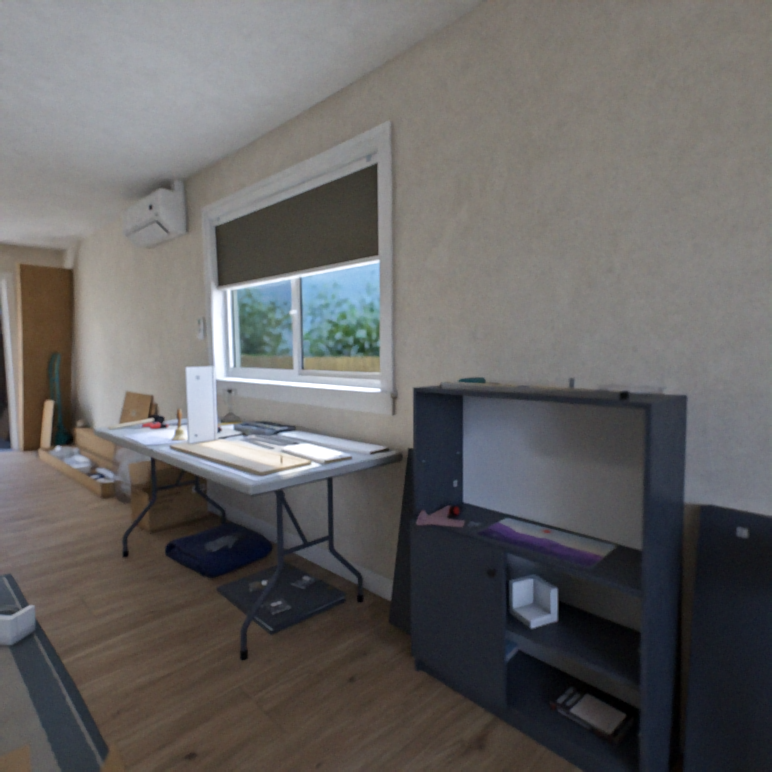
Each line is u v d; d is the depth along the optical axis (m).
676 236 1.446
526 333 1.799
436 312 2.090
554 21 1.666
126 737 1.595
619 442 1.573
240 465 1.916
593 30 1.580
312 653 1.993
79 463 5.211
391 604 2.197
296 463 1.937
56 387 6.163
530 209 1.760
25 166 3.466
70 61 2.220
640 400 1.300
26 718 1.685
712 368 1.403
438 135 2.028
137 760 1.507
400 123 2.170
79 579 2.676
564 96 1.654
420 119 2.089
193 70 2.273
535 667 1.779
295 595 2.385
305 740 1.563
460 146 1.955
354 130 2.379
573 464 1.684
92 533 3.336
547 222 1.718
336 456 2.071
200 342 3.714
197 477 3.218
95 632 2.176
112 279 5.028
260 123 2.786
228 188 3.268
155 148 3.134
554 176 1.692
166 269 4.068
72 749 1.550
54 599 2.471
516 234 1.804
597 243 1.603
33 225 5.074
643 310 1.518
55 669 1.929
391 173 2.216
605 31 1.555
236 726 1.625
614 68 1.542
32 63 2.243
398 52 2.138
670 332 1.471
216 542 2.837
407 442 2.257
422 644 1.822
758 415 1.338
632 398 1.351
